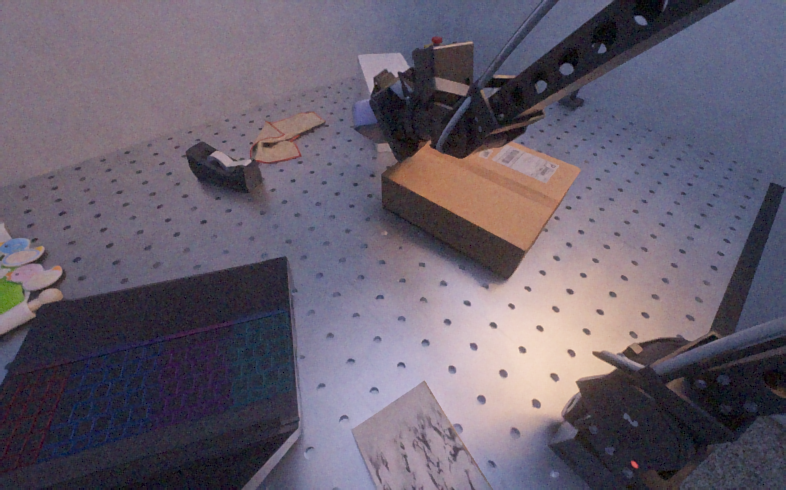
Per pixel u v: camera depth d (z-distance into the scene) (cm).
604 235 58.8
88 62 65.9
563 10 102.1
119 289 48.5
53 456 33.0
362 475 33.9
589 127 86.2
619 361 25.2
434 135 37.7
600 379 26.2
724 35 79.6
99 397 36.6
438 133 36.7
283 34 88.7
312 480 33.5
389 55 85.3
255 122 83.5
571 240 57.7
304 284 49.9
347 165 71.6
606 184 69.3
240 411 36.0
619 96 102.8
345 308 47.3
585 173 71.8
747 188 69.6
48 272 49.1
